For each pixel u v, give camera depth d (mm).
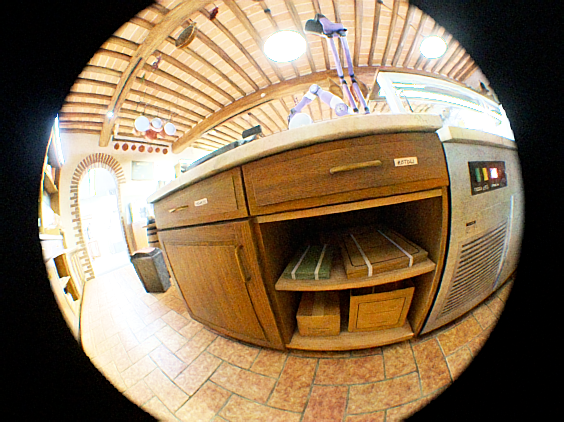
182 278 600
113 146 1657
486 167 131
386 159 277
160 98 1612
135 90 1046
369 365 312
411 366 187
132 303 790
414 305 358
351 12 500
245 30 908
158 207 592
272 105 3066
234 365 434
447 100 345
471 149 163
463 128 141
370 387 196
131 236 2084
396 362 255
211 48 1045
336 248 665
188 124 2921
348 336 442
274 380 348
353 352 421
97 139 1166
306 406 192
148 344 406
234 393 260
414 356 226
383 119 242
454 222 231
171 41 604
